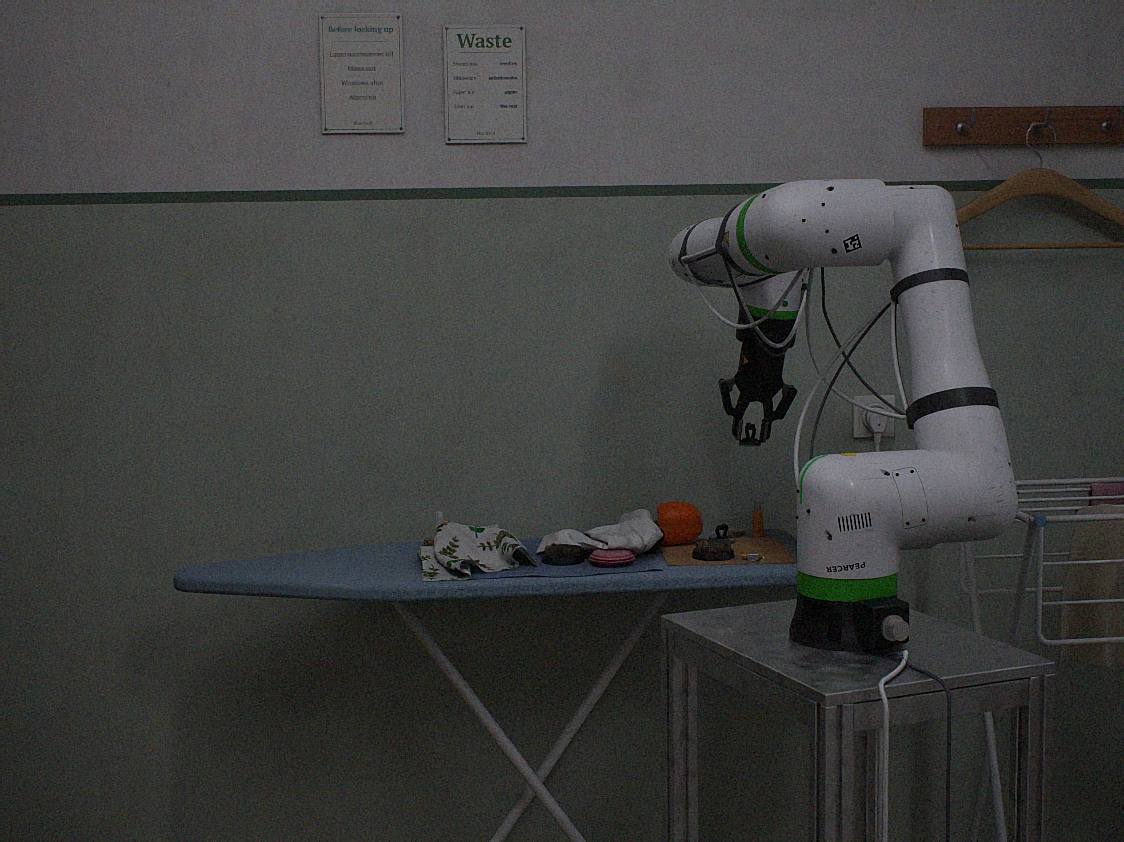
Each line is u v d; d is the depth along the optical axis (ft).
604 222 10.734
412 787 11.049
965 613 11.319
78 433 10.536
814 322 10.962
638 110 10.673
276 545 10.757
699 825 11.297
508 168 10.628
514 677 11.033
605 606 11.042
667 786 8.524
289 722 10.907
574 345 10.809
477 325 10.726
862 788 8.903
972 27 10.841
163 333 10.518
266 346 10.597
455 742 11.043
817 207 8.096
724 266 9.078
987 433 7.954
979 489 7.861
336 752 10.965
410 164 10.559
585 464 10.912
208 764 10.882
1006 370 11.143
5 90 10.241
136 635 10.730
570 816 11.191
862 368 11.035
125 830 10.876
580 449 10.896
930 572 11.257
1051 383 11.188
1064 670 11.446
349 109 10.459
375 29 10.417
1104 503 10.222
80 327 10.459
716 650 7.952
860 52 10.782
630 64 10.632
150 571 10.690
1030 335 11.132
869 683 7.249
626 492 10.964
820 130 10.815
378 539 10.824
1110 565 9.667
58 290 10.417
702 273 9.346
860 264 8.314
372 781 11.015
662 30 10.628
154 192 10.408
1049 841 7.638
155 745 10.830
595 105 10.640
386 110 10.484
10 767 10.745
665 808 8.548
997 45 10.873
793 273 9.626
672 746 8.432
